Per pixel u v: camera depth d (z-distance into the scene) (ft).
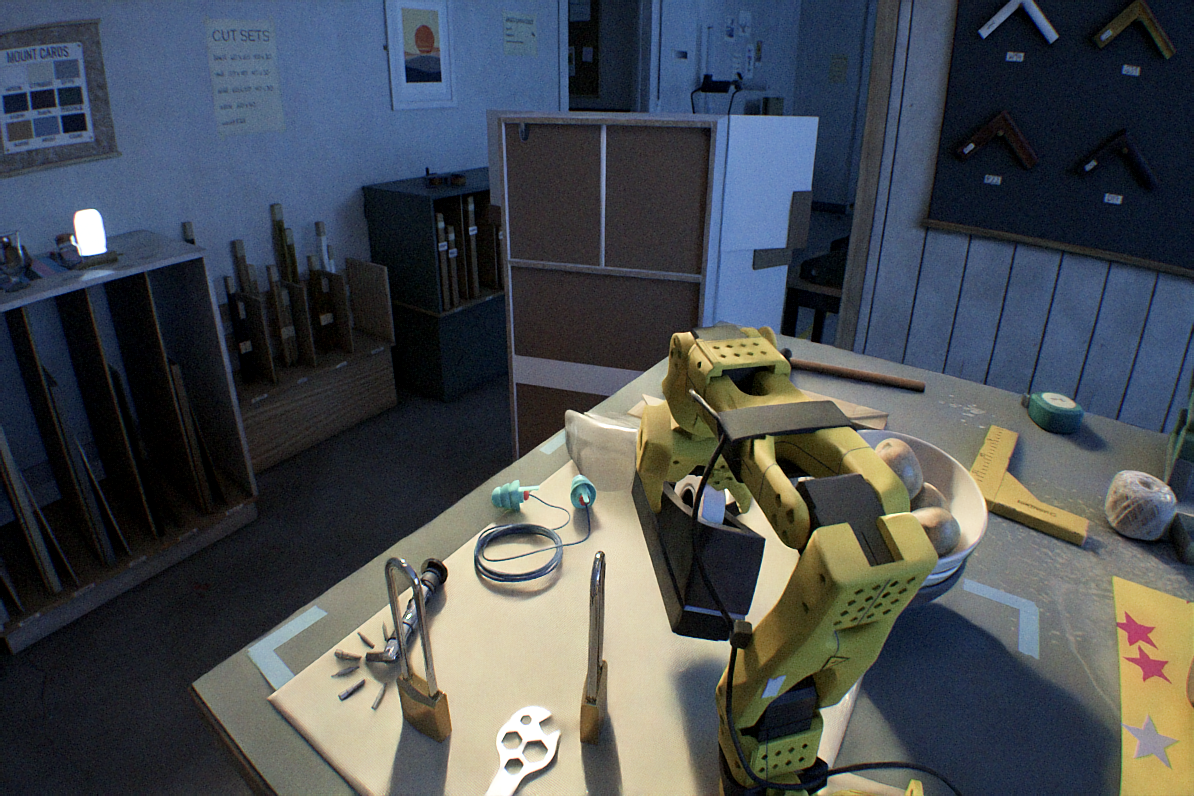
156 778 4.274
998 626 1.746
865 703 1.542
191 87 7.127
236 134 7.729
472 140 11.140
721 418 1.002
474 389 10.287
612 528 2.173
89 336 5.604
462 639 1.737
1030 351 5.347
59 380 6.595
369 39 8.996
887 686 1.585
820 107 23.768
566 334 6.028
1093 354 5.025
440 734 1.435
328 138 8.843
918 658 1.661
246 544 6.770
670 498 1.580
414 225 8.964
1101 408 5.093
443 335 9.505
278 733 1.455
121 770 4.288
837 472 0.951
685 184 5.198
